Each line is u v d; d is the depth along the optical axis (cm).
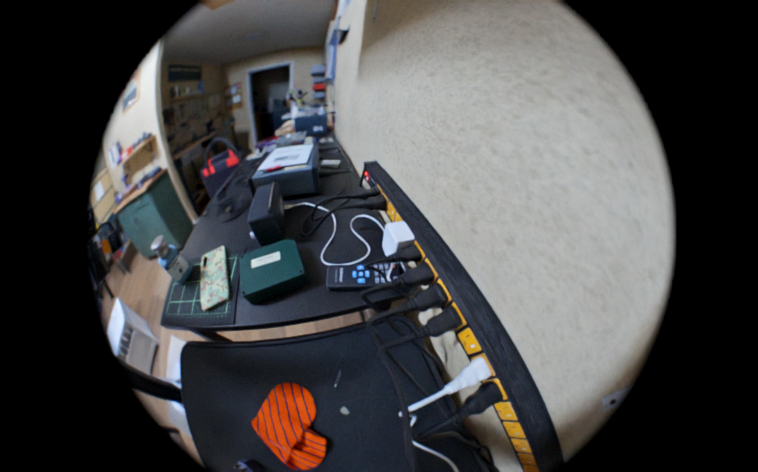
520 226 11.9
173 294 17.9
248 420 11.2
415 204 28.9
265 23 73.3
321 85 160.2
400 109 26.4
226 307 21.0
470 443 10.0
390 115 30.5
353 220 41.7
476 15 6.1
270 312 22.9
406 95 23.4
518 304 12.4
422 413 17.7
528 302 11.4
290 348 23.9
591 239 5.9
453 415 9.0
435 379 22.5
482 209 15.9
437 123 19.0
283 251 28.4
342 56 62.9
